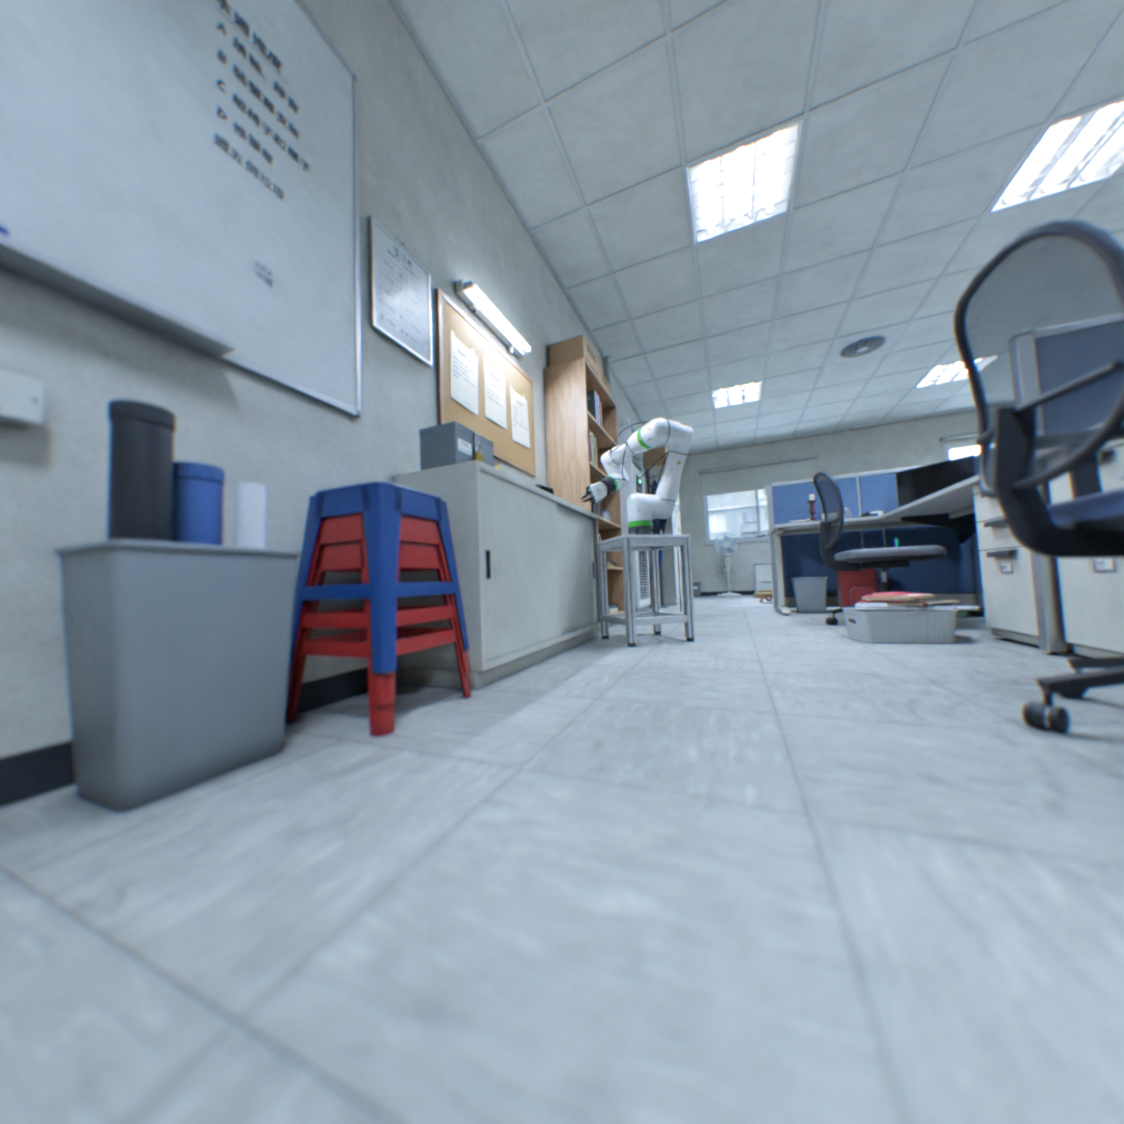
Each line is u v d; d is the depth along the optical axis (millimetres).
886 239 2852
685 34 1738
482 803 613
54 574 723
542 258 2871
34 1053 296
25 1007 330
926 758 704
